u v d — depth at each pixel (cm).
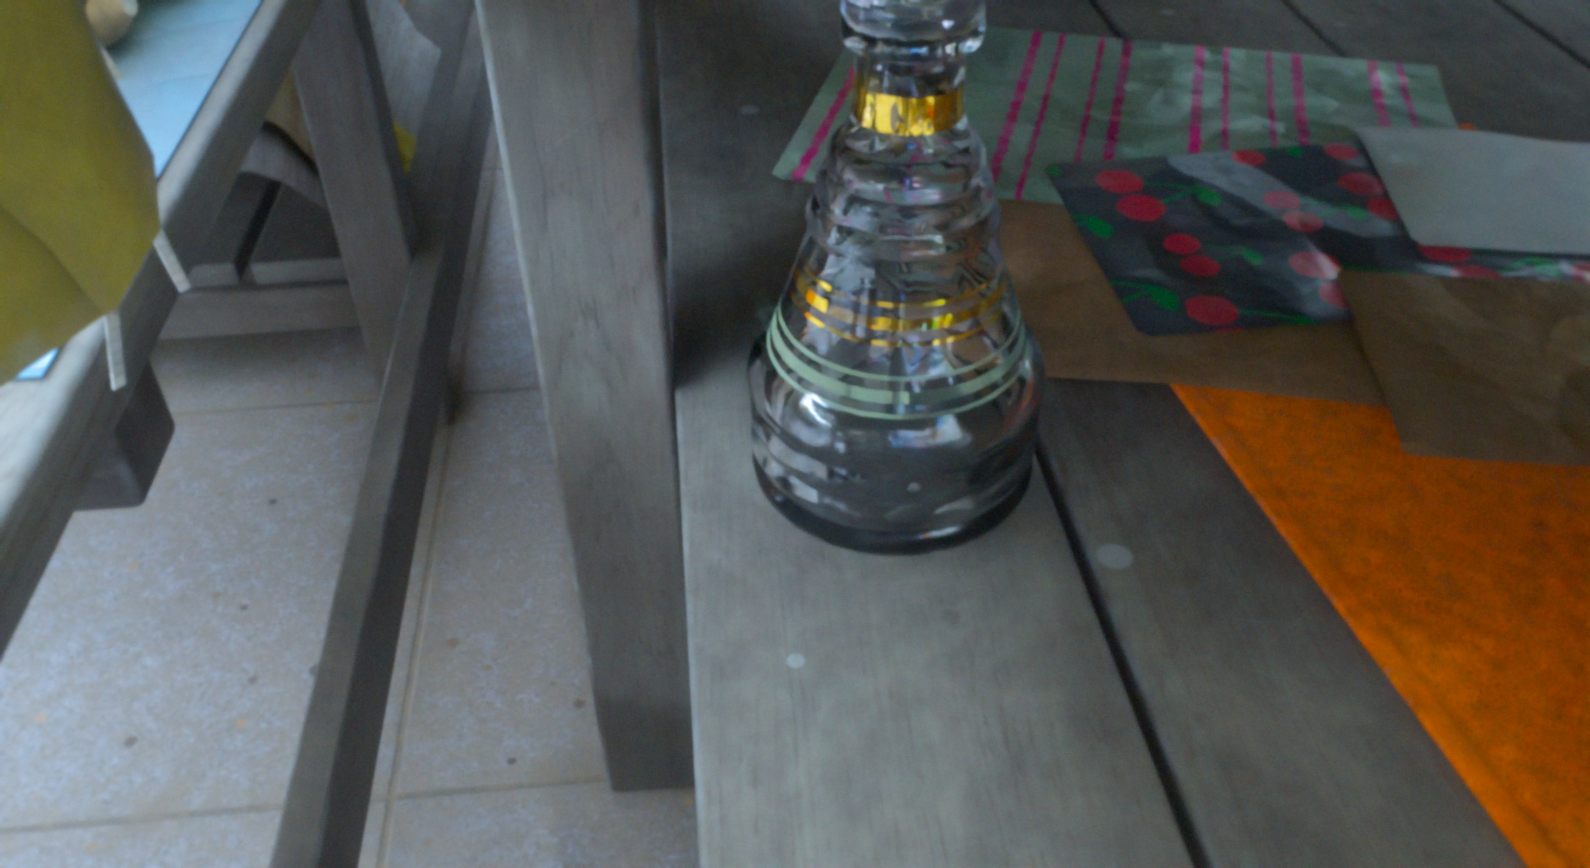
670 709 73.7
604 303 56.2
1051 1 95.8
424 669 85.9
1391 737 44.0
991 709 45.2
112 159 28.9
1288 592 49.3
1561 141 77.2
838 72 86.4
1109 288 64.9
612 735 74.7
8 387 36.3
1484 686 45.1
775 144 78.8
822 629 48.3
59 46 26.9
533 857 74.8
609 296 56.0
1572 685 45.1
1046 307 64.1
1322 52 87.8
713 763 43.7
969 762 43.5
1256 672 46.3
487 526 96.5
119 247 29.4
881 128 44.0
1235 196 71.3
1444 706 44.5
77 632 89.0
